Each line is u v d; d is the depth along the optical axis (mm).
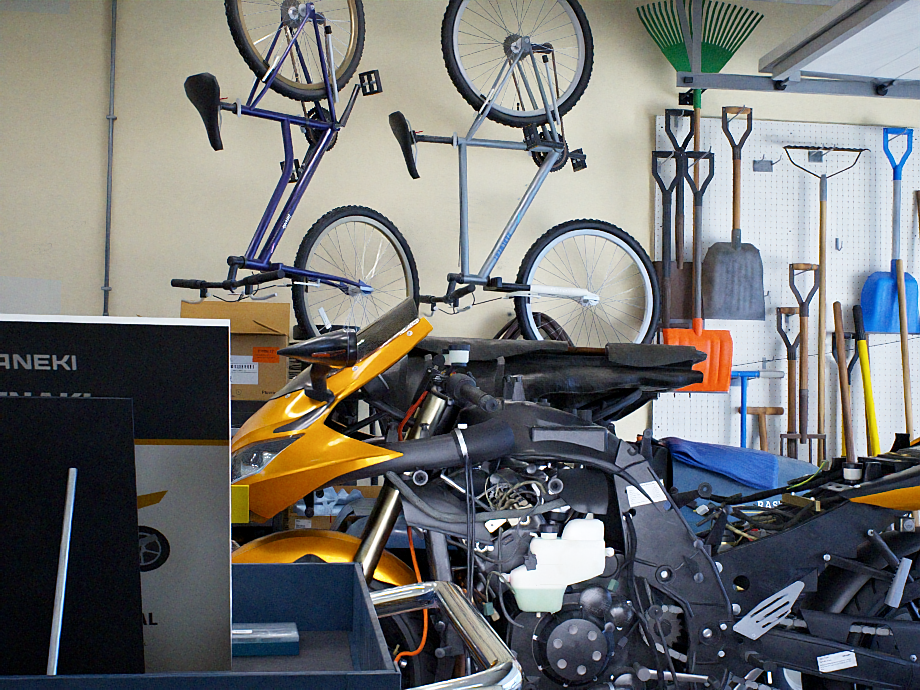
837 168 5327
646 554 2626
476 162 5137
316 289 5028
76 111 4922
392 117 4579
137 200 4943
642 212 5227
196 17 5000
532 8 5192
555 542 2518
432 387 2560
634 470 2630
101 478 802
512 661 783
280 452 2570
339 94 5068
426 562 3901
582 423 2680
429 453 2534
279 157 5026
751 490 3890
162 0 4983
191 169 4976
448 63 4669
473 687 751
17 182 4882
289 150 4349
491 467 2563
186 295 4956
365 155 5074
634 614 2714
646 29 5120
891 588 2660
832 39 4091
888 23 4045
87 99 4930
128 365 771
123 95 4949
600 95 5219
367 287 4539
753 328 5251
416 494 2561
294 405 2635
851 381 5303
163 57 4976
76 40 4932
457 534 2543
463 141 4680
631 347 3762
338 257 5045
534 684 2525
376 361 2639
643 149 5237
